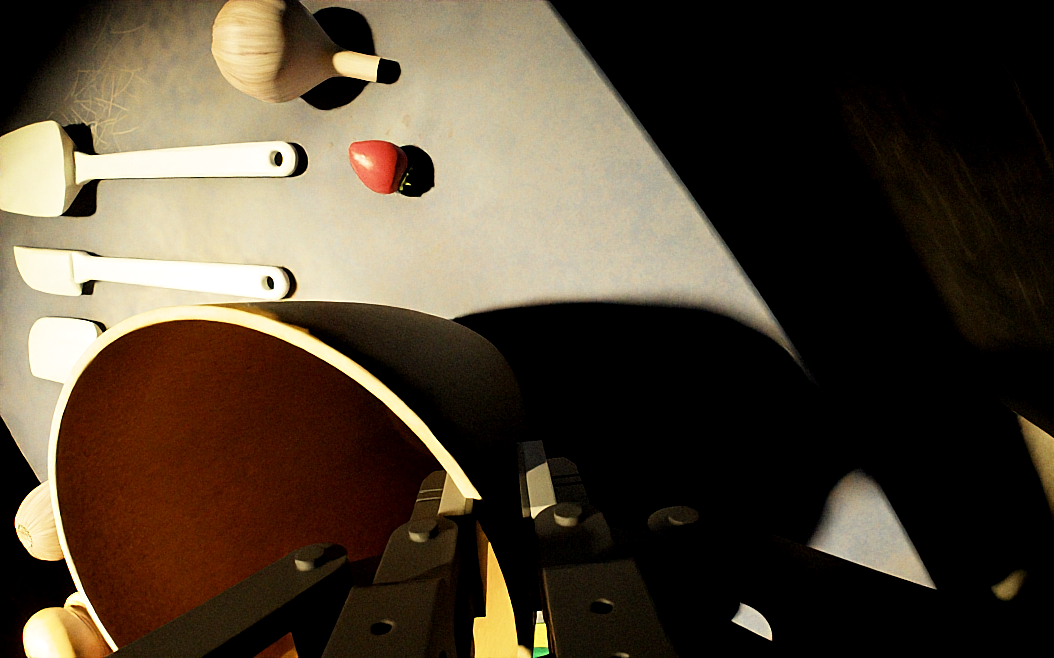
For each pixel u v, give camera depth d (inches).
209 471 7.74
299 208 11.00
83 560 5.88
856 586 2.42
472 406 5.14
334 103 10.34
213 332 6.23
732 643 3.15
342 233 10.85
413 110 9.95
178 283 11.80
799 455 9.32
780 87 26.43
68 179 11.88
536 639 10.95
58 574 47.17
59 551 11.87
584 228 9.56
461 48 9.49
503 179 9.77
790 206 30.06
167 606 6.64
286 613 2.88
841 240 29.65
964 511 29.92
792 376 9.10
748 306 9.08
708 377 9.50
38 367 13.97
